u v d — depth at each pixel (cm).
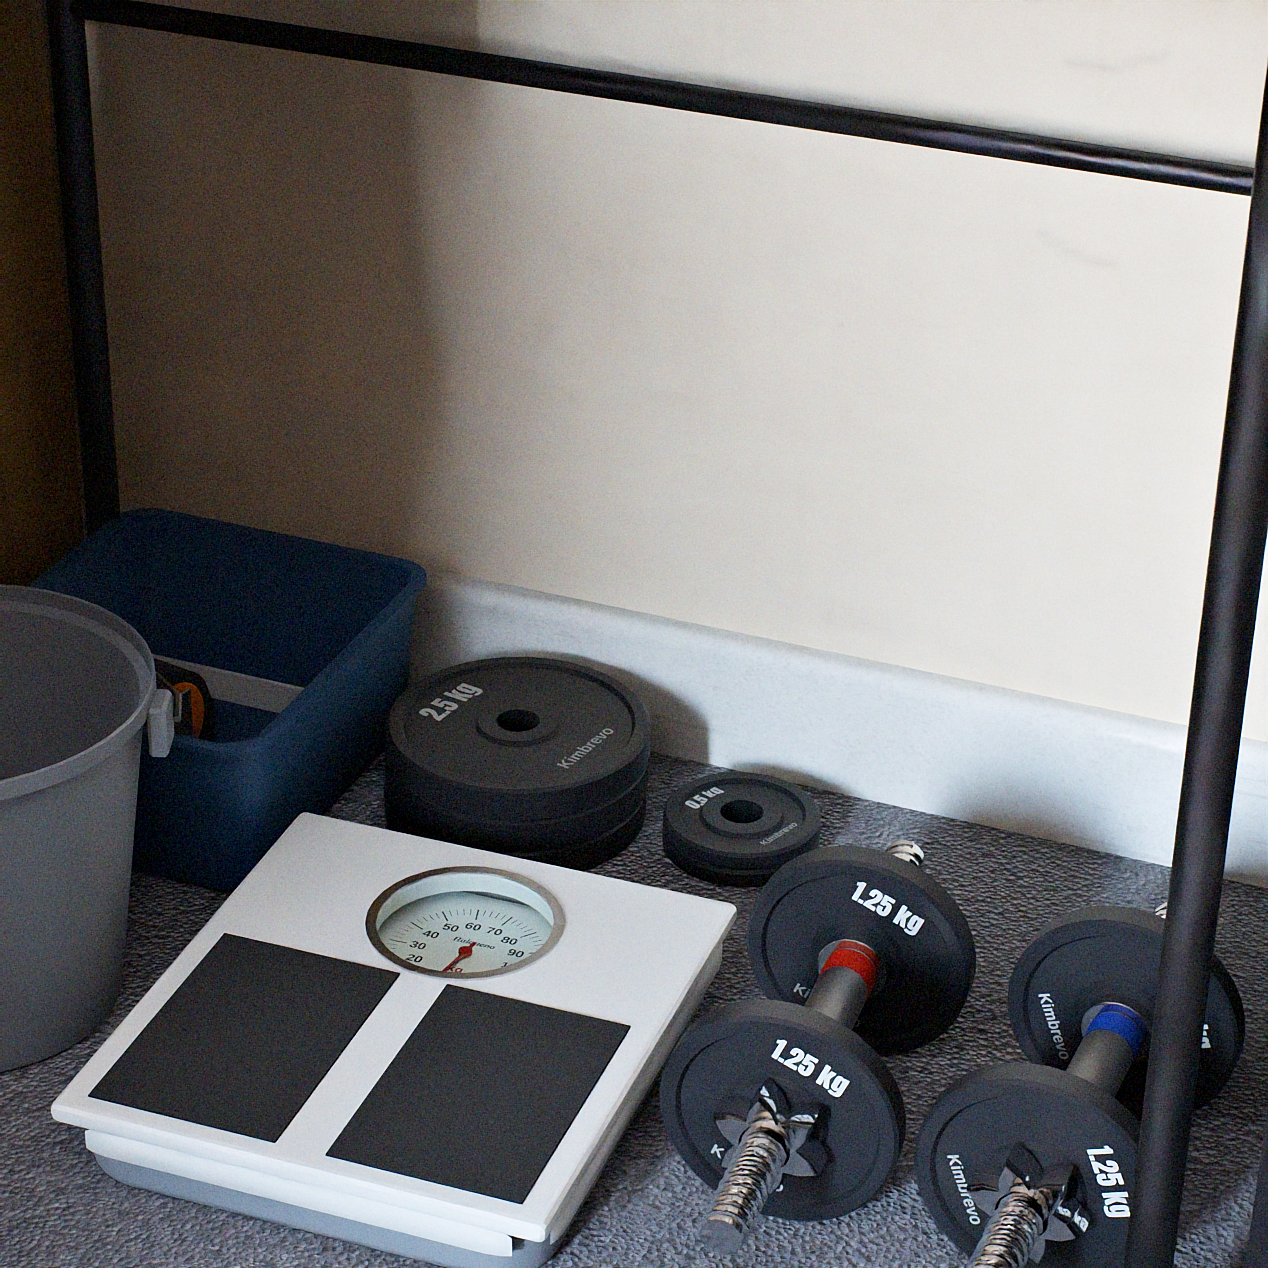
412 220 189.5
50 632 174.5
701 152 180.1
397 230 190.2
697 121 179.3
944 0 170.5
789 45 175.1
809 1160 154.5
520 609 197.9
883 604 189.3
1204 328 173.4
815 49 174.6
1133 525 180.6
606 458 192.0
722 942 180.6
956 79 172.3
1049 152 166.0
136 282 199.3
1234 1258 157.2
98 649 172.8
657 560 194.0
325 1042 163.1
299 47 180.4
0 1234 157.2
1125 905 184.6
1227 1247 157.9
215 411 201.6
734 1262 156.3
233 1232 157.7
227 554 201.5
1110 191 171.8
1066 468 180.5
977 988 177.0
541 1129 157.1
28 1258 155.7
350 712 190.5
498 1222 151.5
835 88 175.2
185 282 197.9
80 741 175.9
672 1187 161.3
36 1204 159.3
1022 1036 167.2
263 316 196.8
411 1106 158.5
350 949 170.7
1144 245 172.5
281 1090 159.5
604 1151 158.6
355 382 196.5
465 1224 152.6
